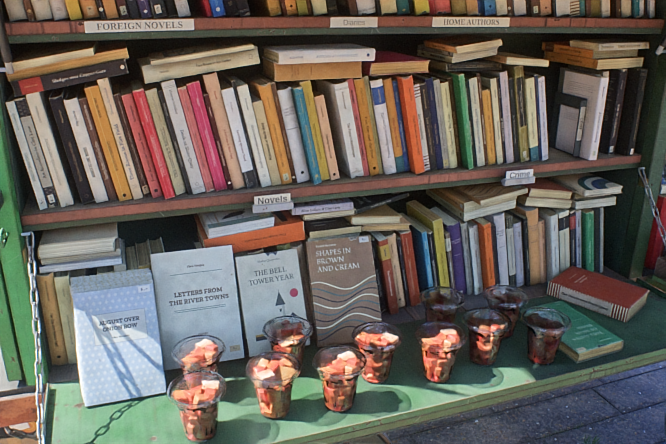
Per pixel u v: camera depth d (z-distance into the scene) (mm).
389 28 1245
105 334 1158
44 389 1217
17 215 1102
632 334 1397
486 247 1520
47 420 1098
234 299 1289
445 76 1392
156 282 1245
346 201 1396
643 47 1498
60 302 1228
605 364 1261
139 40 1369
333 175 1340
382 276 1465
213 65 1185
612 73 1533
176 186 1233
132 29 1081
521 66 1408
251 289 1304
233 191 1266
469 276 1571
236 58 1196
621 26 1432
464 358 1306
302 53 1195
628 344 1357
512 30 1341
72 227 1267
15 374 1190
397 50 1584
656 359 1316
